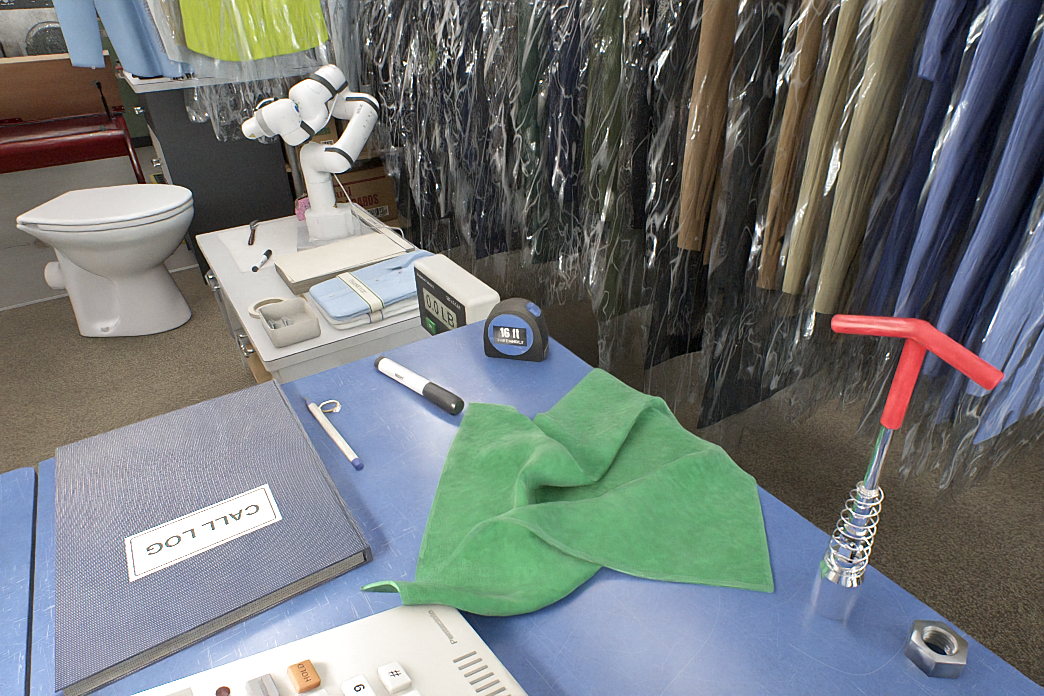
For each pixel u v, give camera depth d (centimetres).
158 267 259.2
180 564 48.0
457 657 39.1
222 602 44.9
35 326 274.2
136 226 233.9
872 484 38.8
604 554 48.2
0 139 316.1
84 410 218.9
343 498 53.6
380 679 36.2
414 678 36.8
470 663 38.8
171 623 43.6
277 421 63.0
